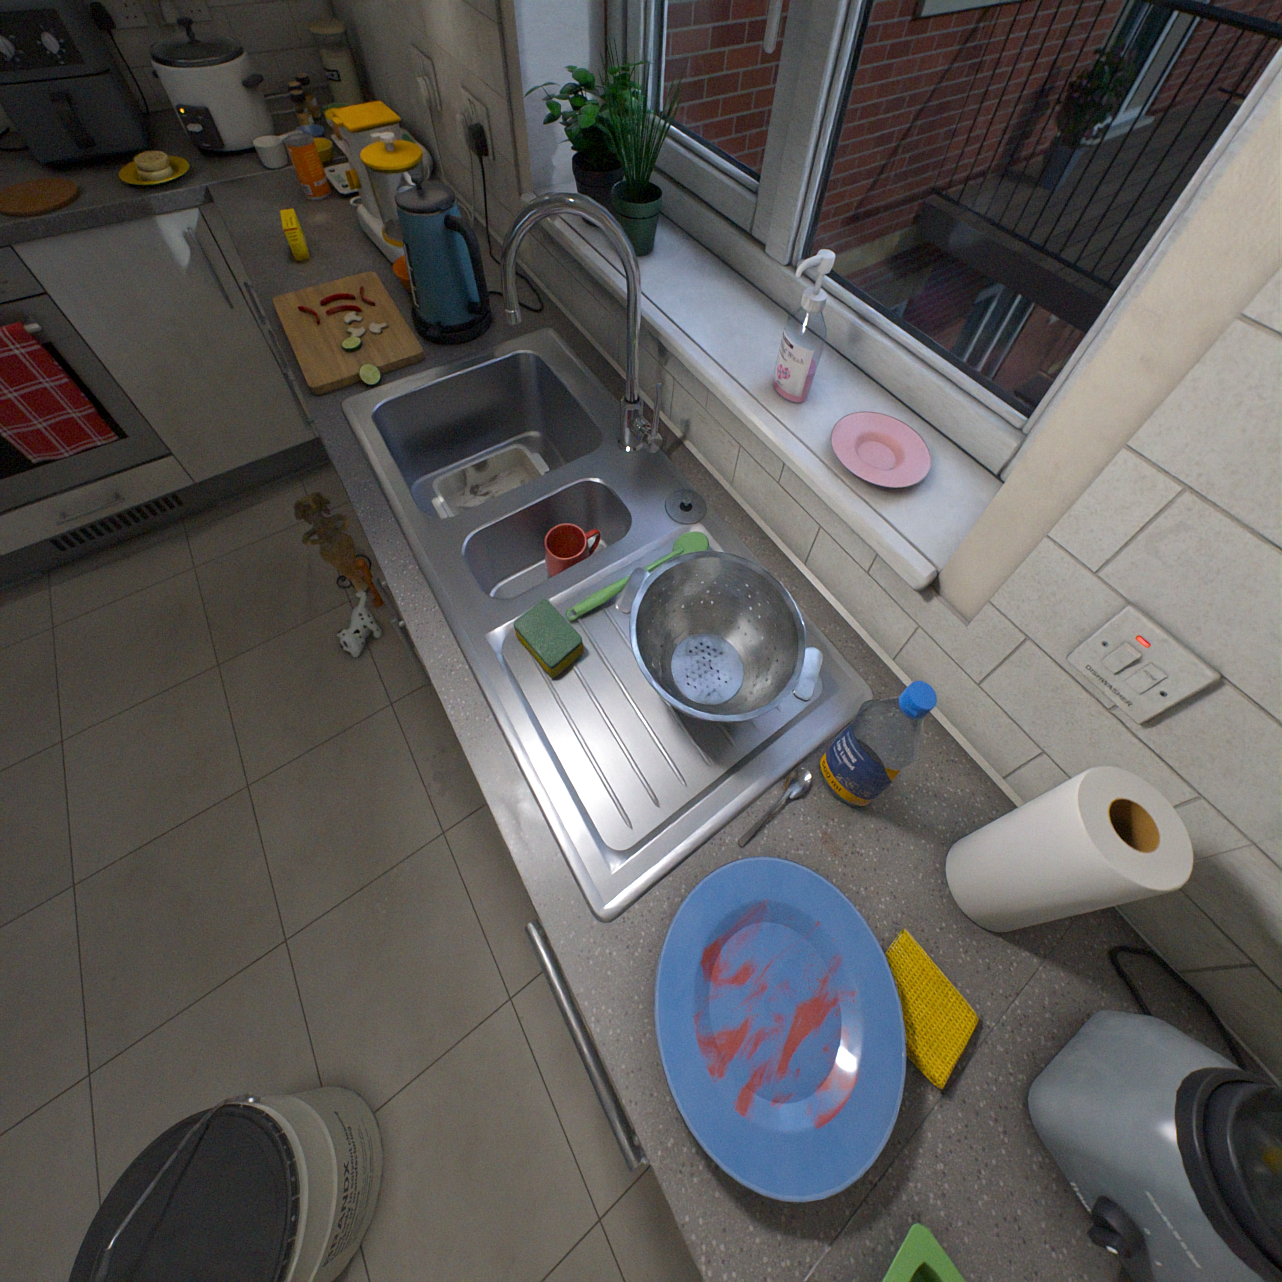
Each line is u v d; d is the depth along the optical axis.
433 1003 1.331
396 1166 1.178
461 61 1.188
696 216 1.057
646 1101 0.532
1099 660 0.539
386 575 0.841
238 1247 0.828
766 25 0.747
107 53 1.469
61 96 1.374
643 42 1.021
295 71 1.855
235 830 1.511
